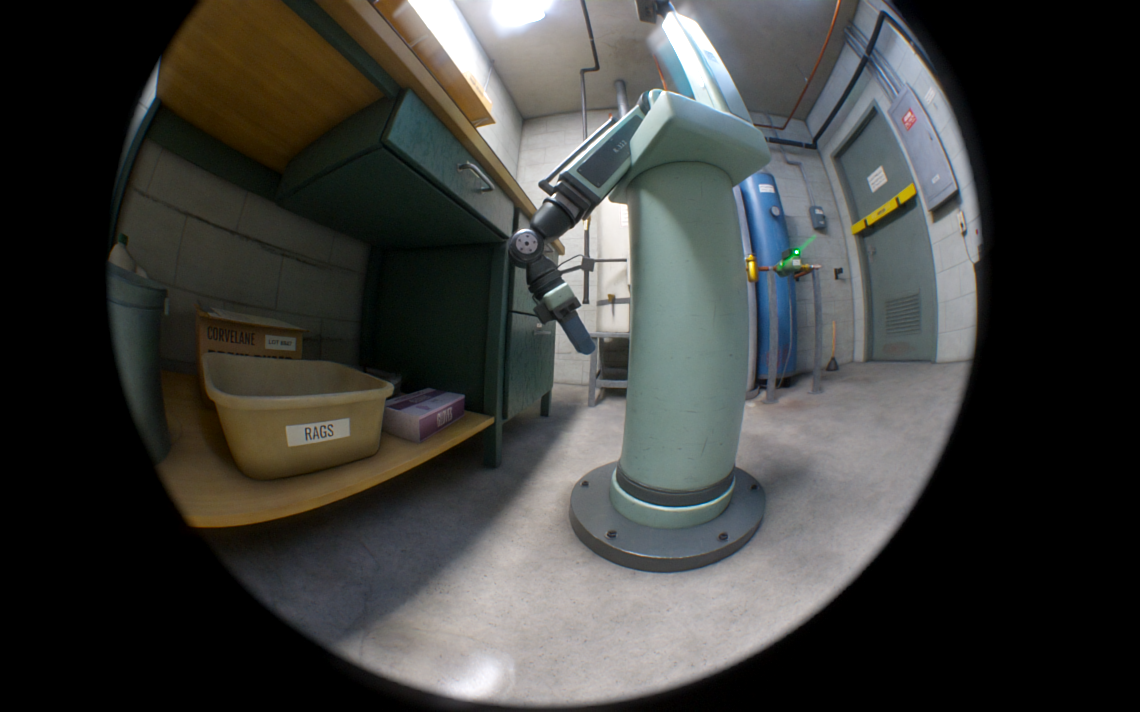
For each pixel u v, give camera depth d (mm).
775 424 773
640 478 410
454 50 1220
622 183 615
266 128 362
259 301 530
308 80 289
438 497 479
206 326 228
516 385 830
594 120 2581
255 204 505
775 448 577
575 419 1216
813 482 300
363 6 203
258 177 485
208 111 192
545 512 471
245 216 472
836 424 521
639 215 549
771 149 1975
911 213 595
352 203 542
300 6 126
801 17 754
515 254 494
